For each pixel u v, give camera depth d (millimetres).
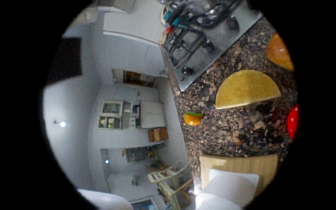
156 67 1982
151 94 2794
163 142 2137
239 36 67
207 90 176
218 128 138
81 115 717
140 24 480
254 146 54
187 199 434
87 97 951
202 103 189
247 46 62
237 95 88
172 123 1878
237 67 98
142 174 1747
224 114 130
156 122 1928
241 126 90
